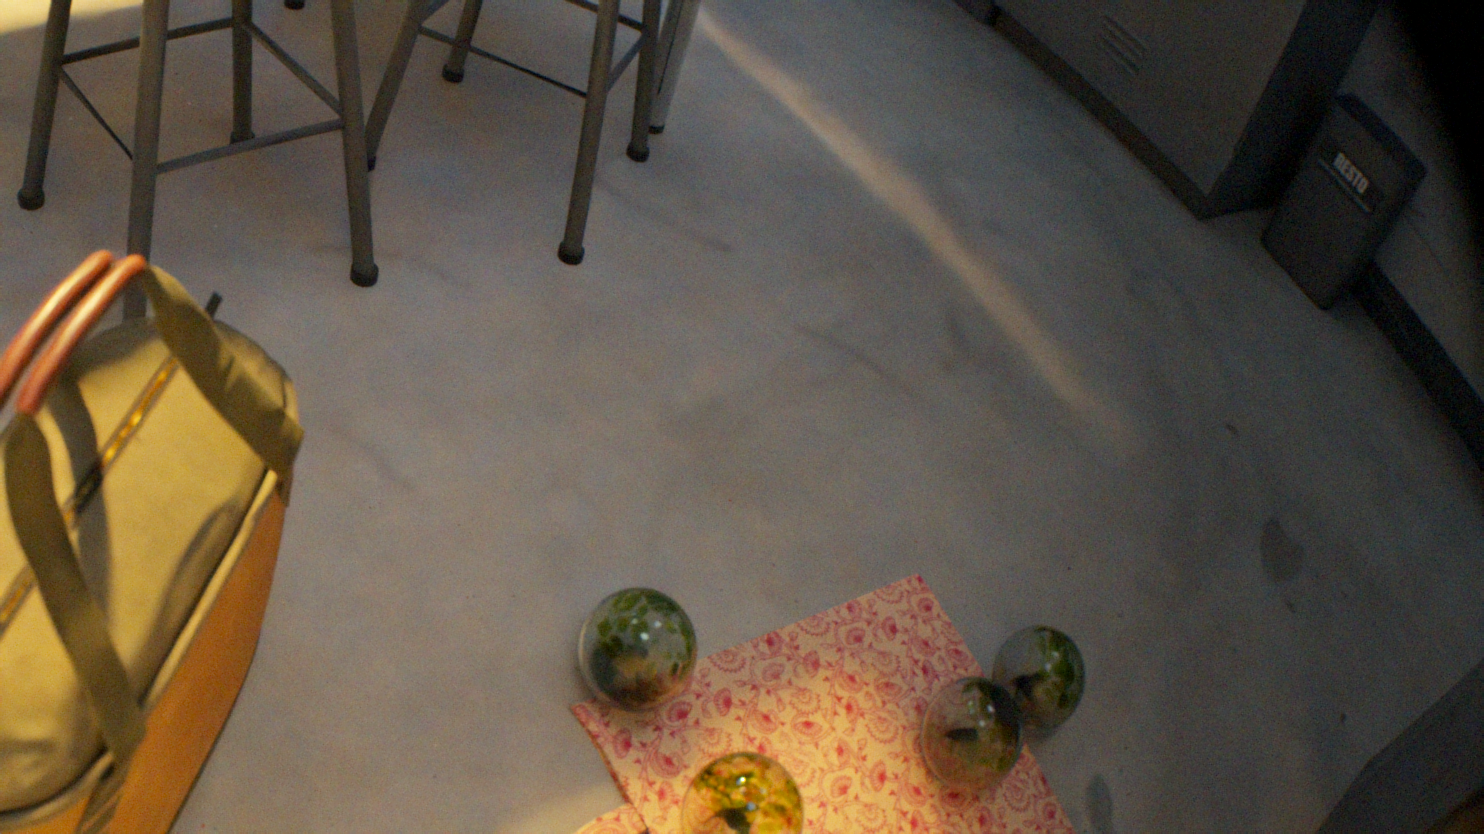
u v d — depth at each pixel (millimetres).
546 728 947
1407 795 582
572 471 1097
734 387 1168
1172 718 942
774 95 1520
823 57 1611
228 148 1050
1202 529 1087
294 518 1060
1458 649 986
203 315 667
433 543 1048
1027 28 1683
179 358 658
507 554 1042
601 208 1328
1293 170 1499
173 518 688
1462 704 618
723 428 1135
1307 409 1237
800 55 1605
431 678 972
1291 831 858
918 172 1442
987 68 1682
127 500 686
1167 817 880
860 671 963
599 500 1078
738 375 1179
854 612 1006
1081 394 1202
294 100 1429
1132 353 1258
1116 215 1454
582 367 1175
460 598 1016
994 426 1159
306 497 1074
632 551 1046
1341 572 1058
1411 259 1272
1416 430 1248
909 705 944
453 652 986
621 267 1267
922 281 1296
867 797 895
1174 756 917
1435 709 711
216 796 914
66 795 621
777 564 1041
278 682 969
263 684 968
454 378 1160
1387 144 1221
